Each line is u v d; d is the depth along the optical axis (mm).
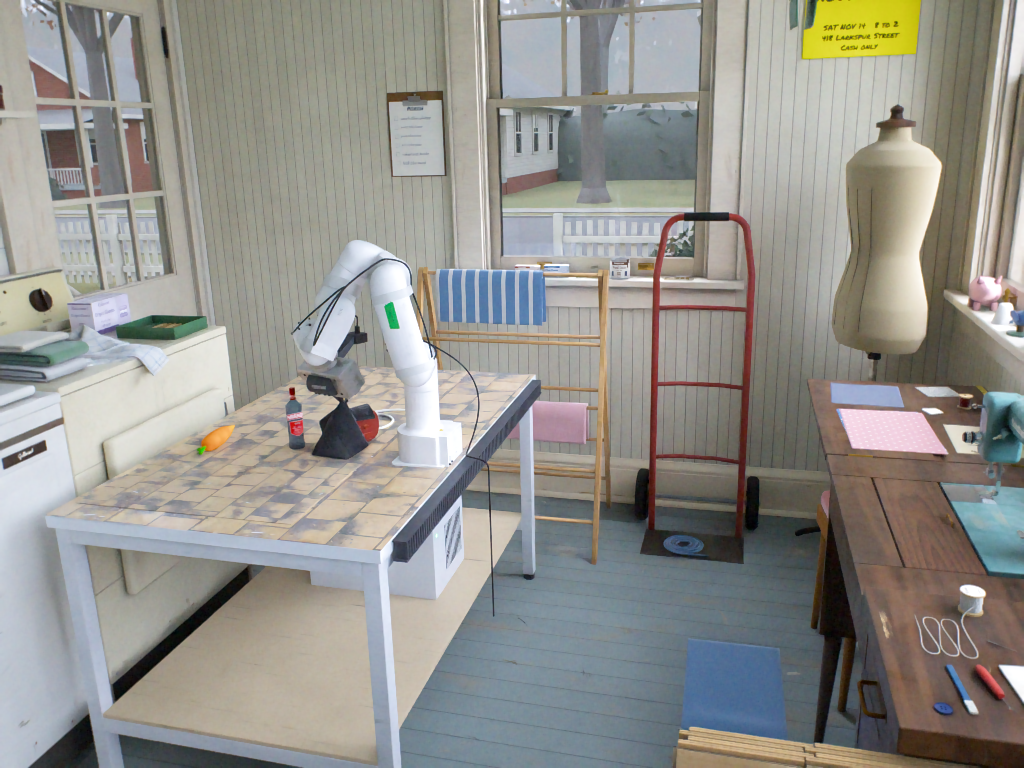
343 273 1894
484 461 2017
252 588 2430
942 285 2989
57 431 1948
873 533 1544
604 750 2085
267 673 2038
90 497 1861
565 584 2863
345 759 1759
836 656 1991
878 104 2889
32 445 1876
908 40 2810
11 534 1834
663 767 2024
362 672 2032
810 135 2968
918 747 1018
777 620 2620
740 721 2160
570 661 2442
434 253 3439
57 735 1990
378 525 1693
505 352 3475
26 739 1902
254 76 3434
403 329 1827
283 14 3335
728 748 1060
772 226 3081
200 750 2121
